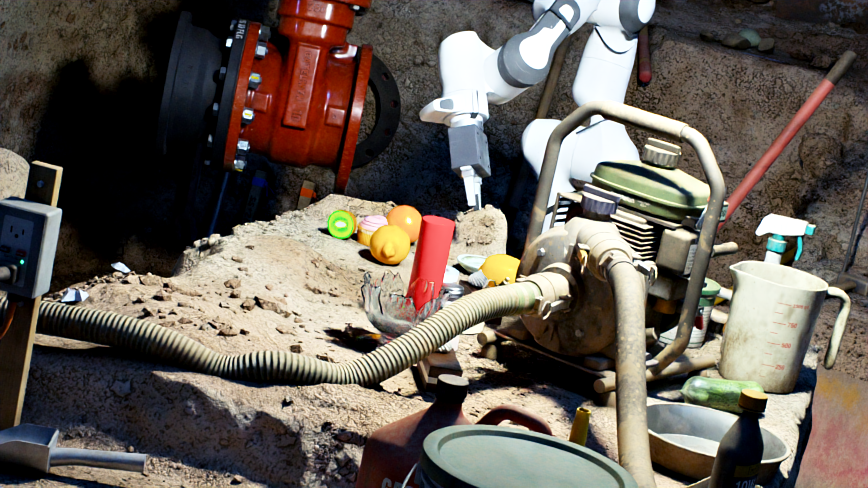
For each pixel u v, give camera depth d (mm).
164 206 6915
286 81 5378
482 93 4008
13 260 2775
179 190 6913
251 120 5348
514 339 3369
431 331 3008
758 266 3629
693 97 6578
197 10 6893
